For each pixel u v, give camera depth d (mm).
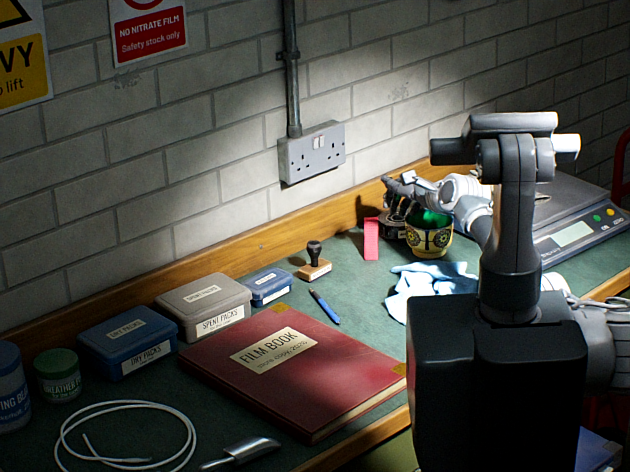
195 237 2037
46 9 1678
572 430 1185
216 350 1838
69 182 1812
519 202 1224
